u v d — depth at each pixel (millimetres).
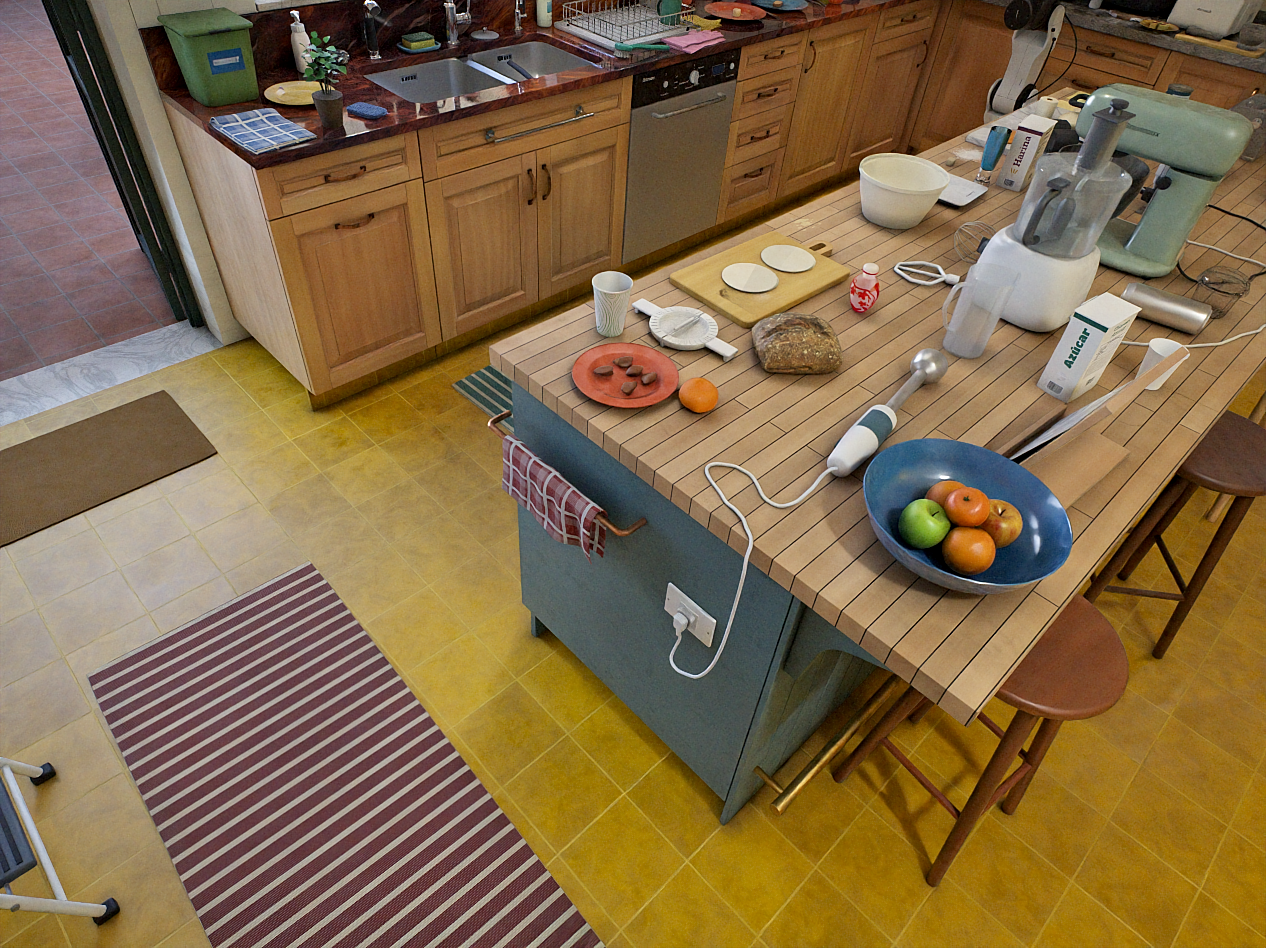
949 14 4116
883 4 3677
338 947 1587
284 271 2338
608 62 2835
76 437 2576
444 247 2694
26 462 2483
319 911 1631
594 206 3090
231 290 2805
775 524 1259
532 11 3113
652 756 1919
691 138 3266
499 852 1733
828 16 3450
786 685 1481
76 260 3344
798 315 1545
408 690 2001
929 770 1938
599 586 1721
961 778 1928
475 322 2978
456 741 1916
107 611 2121
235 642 2069
